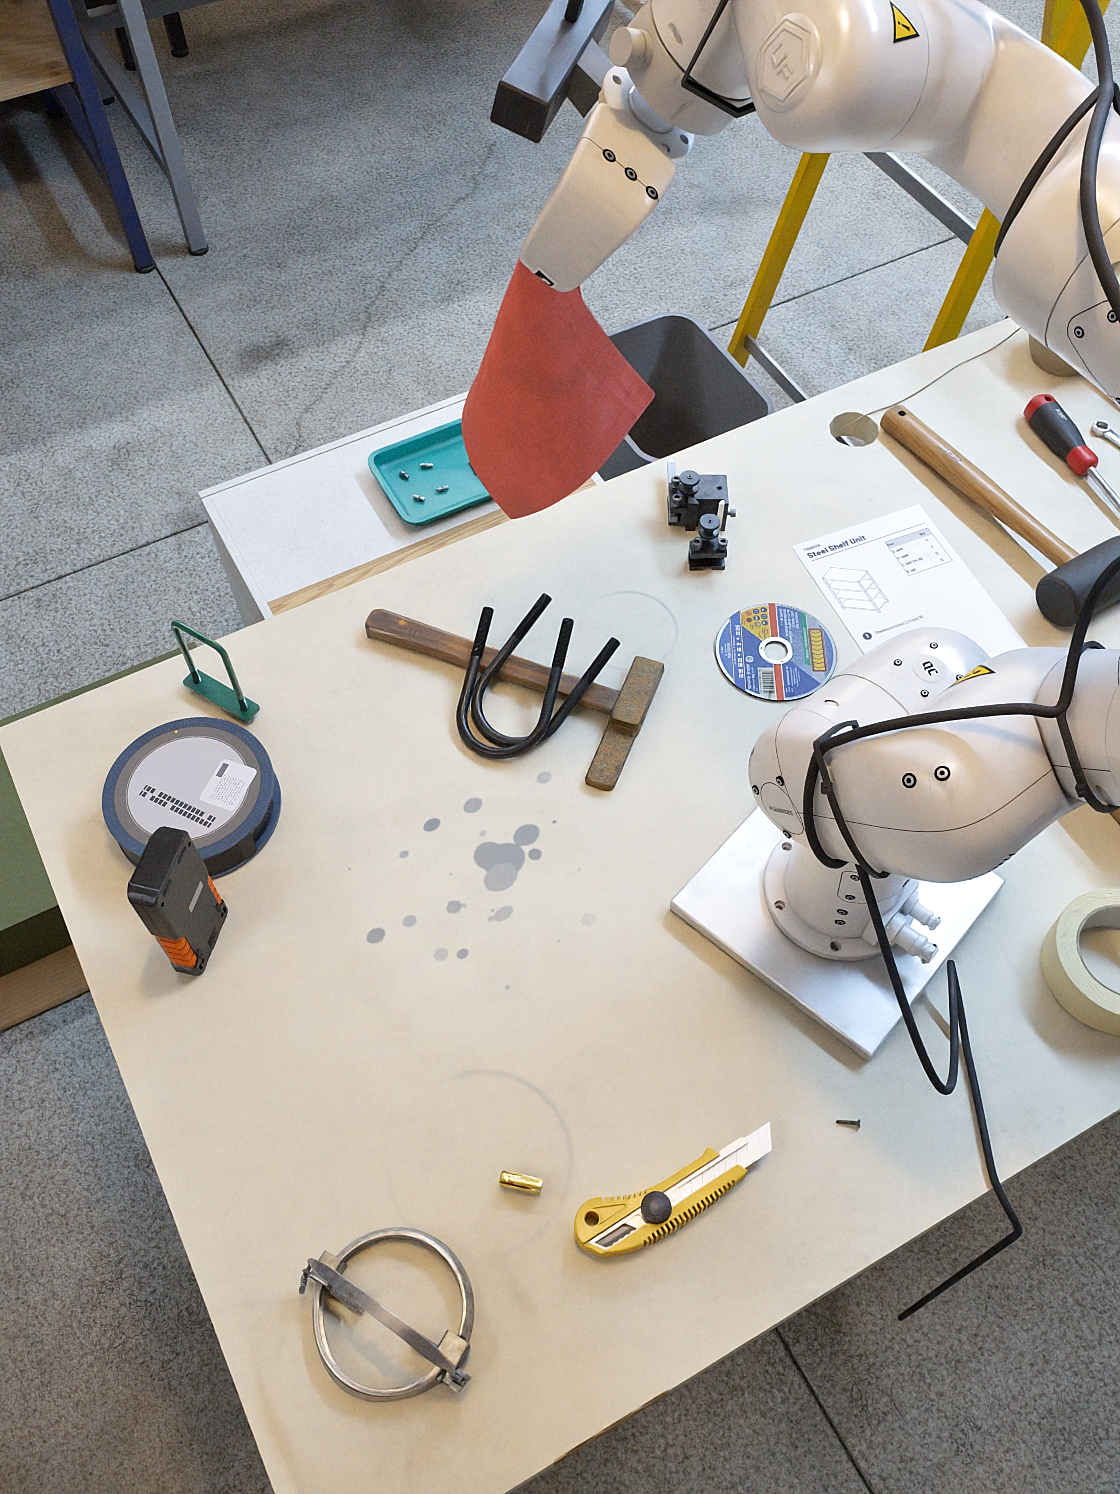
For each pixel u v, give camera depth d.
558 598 1.249
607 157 0.685
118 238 2.781
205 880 1.004
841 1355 1.592
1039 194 0.541
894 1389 1.571
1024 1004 1.025
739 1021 1.018
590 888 1.081
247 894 1.078
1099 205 0.526
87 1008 1.837
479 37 3.208
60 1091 1.772
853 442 2.444
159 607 2.231
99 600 2.240
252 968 1.042
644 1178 0.952
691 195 2.859
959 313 1.757
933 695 0.787
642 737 1.162
